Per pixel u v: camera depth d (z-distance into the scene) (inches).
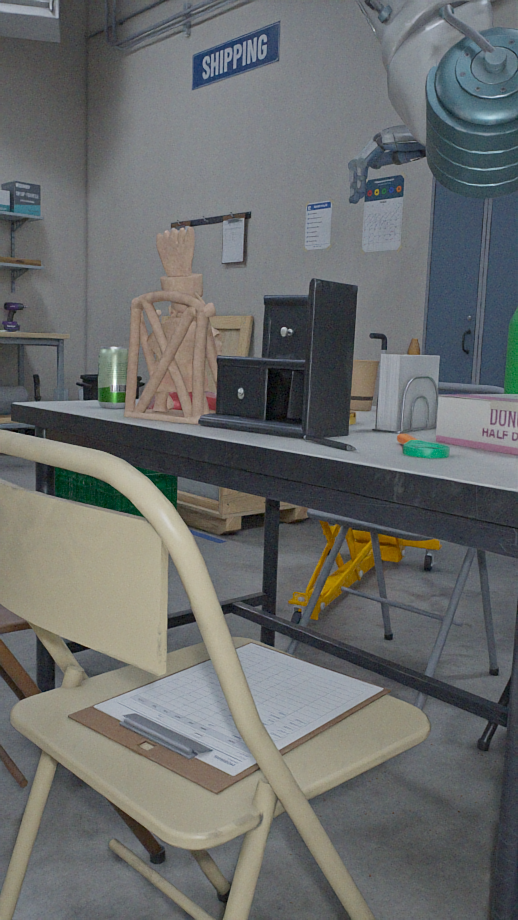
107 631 26.02
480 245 139.96
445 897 51.44
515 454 43.25
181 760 32.09
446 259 145.27
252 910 49.65
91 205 267.41
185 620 78.08
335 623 101.60
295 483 44.08
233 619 101.76
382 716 36.81
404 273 174.68
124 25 246.10
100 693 38.17
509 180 25.14
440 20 24.41
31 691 47.24
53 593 27.70
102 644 26.24
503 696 71.30
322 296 46.15
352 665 88.39
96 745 33.29
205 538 143.10
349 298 48.09
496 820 60.09
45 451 27.02
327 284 46.36
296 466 41.59
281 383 50.46
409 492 36.30
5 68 245.66
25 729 34.80
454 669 88.27
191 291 53.92
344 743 34.19
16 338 227.82
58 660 39.02
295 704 37.37
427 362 54.54
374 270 180.76
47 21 213.99
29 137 253.47
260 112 204.46
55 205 262.22
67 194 264.51
